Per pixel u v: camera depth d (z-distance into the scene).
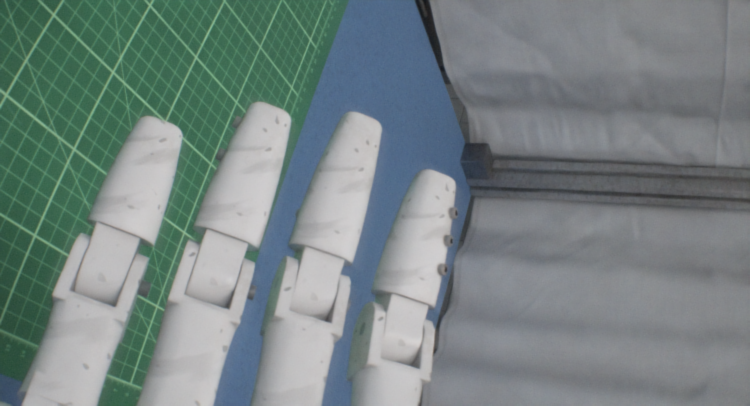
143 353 0.350
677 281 0.742
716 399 0.641
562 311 0.797
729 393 0.647
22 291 0.273
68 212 0.298
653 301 0.748
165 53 0.355
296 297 0.122
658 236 0.814
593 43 0.698
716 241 0.777
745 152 0.739
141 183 0.111
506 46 0.747
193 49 0.377
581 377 0.727
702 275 0.737
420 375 0.122
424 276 0.130
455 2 0.730
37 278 0.281
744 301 0.698
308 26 0.496
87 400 0.093
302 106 0.496
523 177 0.865
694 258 0.770
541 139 0.860
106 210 0.108
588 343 0.748
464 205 0.899
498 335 0.797
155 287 0.358
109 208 0.108
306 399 0.109
